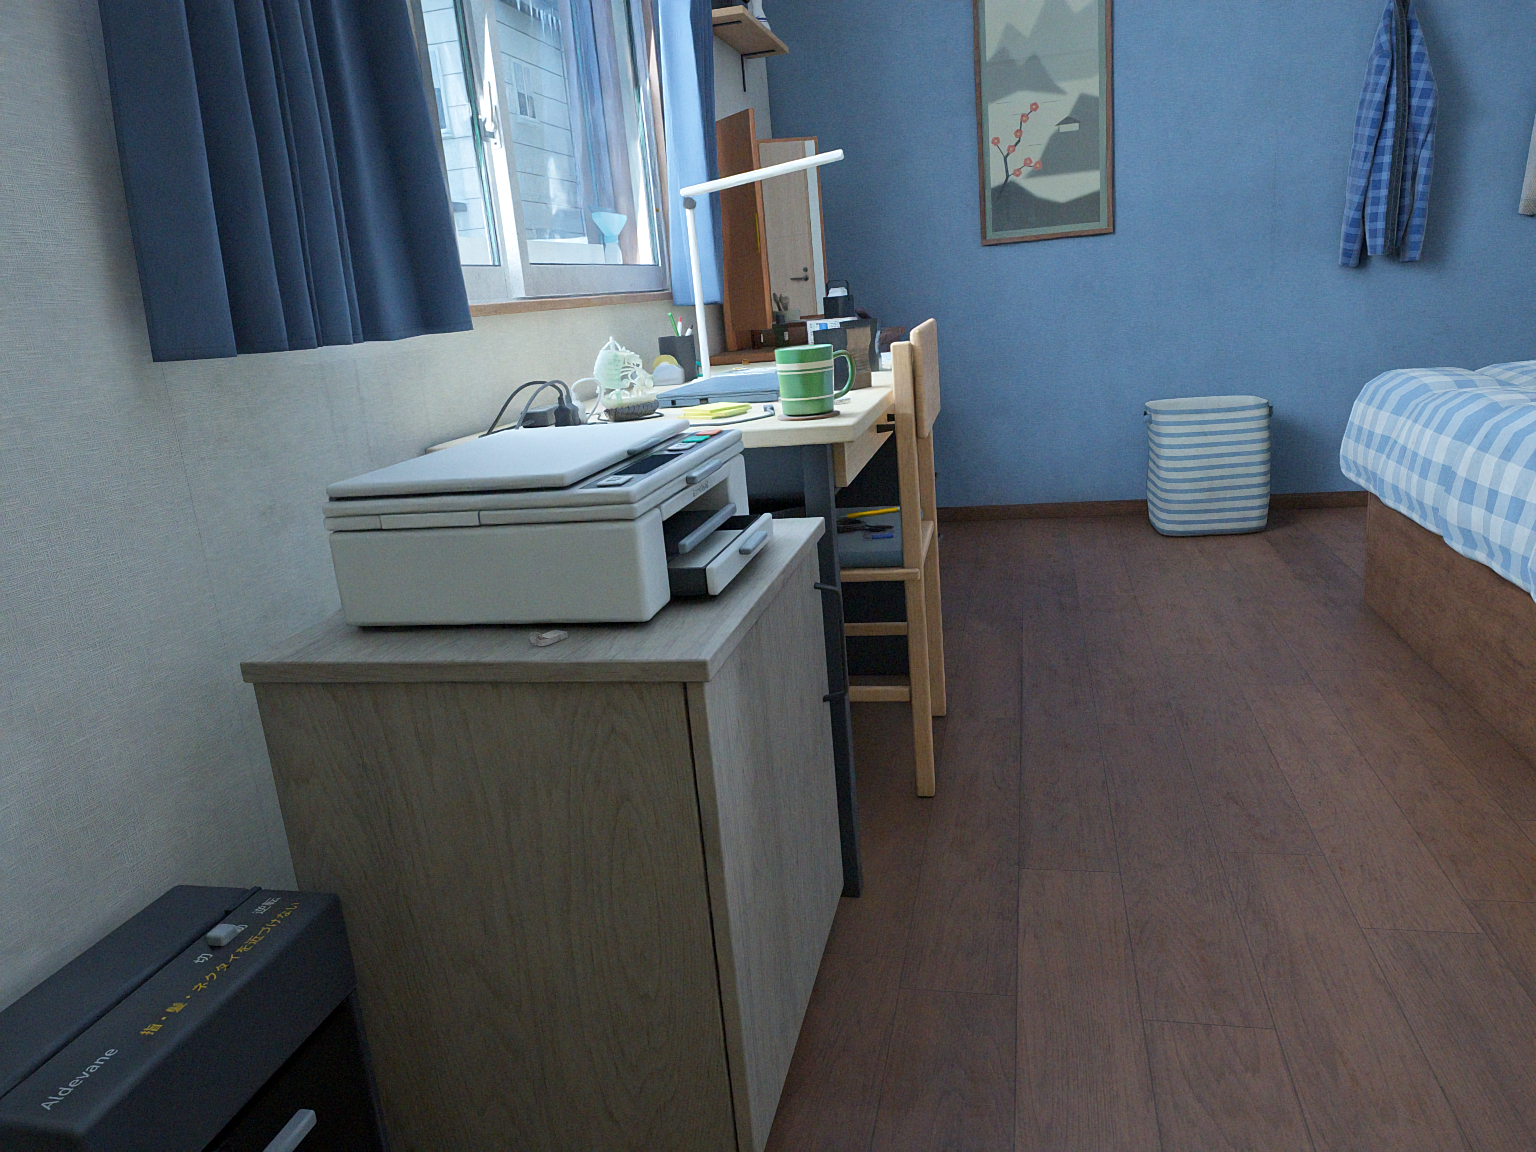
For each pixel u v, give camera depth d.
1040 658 2.568
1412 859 1.604
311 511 1.352
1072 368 3.840
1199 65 3.504
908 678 2.517
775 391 1.786
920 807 1.898
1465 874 1.555
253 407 1.256
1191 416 3.460
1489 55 3.321
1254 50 3.458
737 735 1.040
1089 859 1.683
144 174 1.036
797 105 3.816
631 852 1.003
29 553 0.971
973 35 3.610
